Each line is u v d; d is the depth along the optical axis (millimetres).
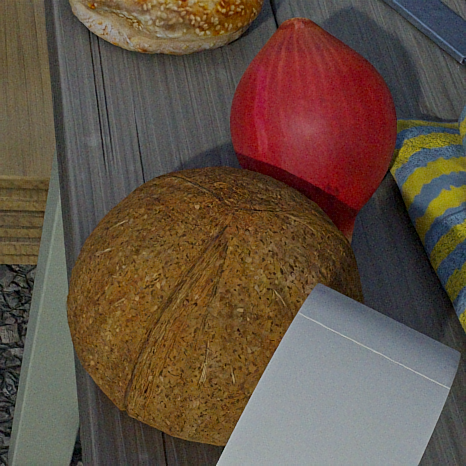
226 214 444
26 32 1472
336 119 491
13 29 1471
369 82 502
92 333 452
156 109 568
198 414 441
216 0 579
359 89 497
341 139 493
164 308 433
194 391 437
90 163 536
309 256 450
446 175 540
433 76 629
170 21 574
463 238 519
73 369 1138
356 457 331
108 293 447
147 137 554
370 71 507
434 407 342
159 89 578
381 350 353
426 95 617
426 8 659
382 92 506
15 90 1400
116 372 446
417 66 632
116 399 452
